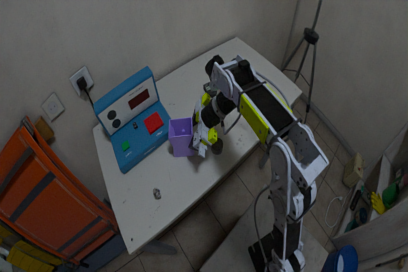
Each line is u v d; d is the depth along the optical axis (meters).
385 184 0.680
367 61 0.840
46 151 0.504
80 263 0.874
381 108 0.836
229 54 0.903
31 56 0.333
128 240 0.466
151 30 0.647
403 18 0.339
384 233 0.469
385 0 0.442
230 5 0.828
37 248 0.569
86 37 0.473
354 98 1.098
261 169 1.353
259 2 0.946
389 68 0.645
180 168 0.587
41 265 0.664
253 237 0.536
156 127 0.608
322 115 1.535
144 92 0.607
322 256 0.458
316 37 0.846
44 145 0.488
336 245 0.931
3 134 0.325
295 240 0.327
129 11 0.534
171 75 0.832
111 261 1.016
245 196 1.253
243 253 0.512
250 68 0.348
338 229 0.995
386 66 0.669
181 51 0.822
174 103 0.736
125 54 0.631
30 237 0.496
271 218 0.562
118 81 0.679
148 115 0.651
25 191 0.431
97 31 0.492
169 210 0.516
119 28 0.547
